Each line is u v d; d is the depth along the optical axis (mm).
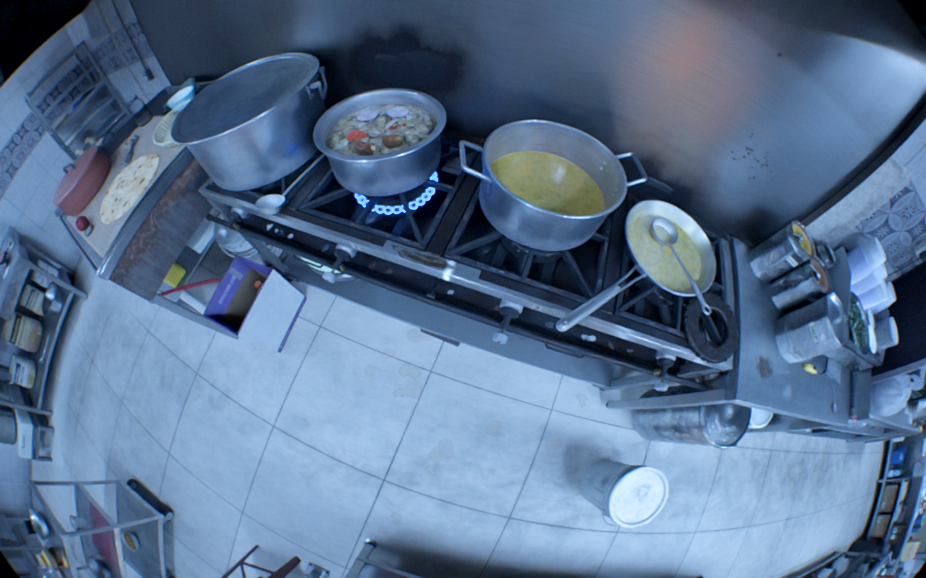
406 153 651
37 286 920
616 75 596
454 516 1100
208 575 694
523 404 1352
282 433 1197
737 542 913
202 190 790
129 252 635
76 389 980
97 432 908
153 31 594
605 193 763
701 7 333
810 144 433
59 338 1092
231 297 1190
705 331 963
